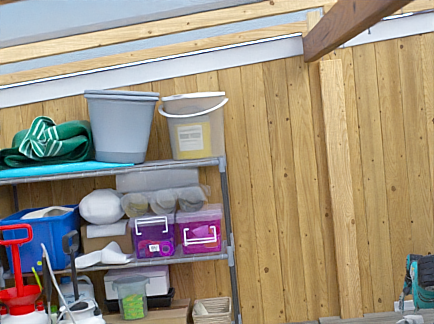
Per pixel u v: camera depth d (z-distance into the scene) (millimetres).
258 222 3239
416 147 3199
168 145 3222
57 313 2798
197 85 3200
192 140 2965
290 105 3198
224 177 2896
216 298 3209
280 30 3115
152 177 3234
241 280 3260
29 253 2903
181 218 3245
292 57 3182
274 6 2309
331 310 3261
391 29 3151
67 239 2728
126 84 3194
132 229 3124
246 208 3235
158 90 3205
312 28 2709
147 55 3135
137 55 3136
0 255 2942
